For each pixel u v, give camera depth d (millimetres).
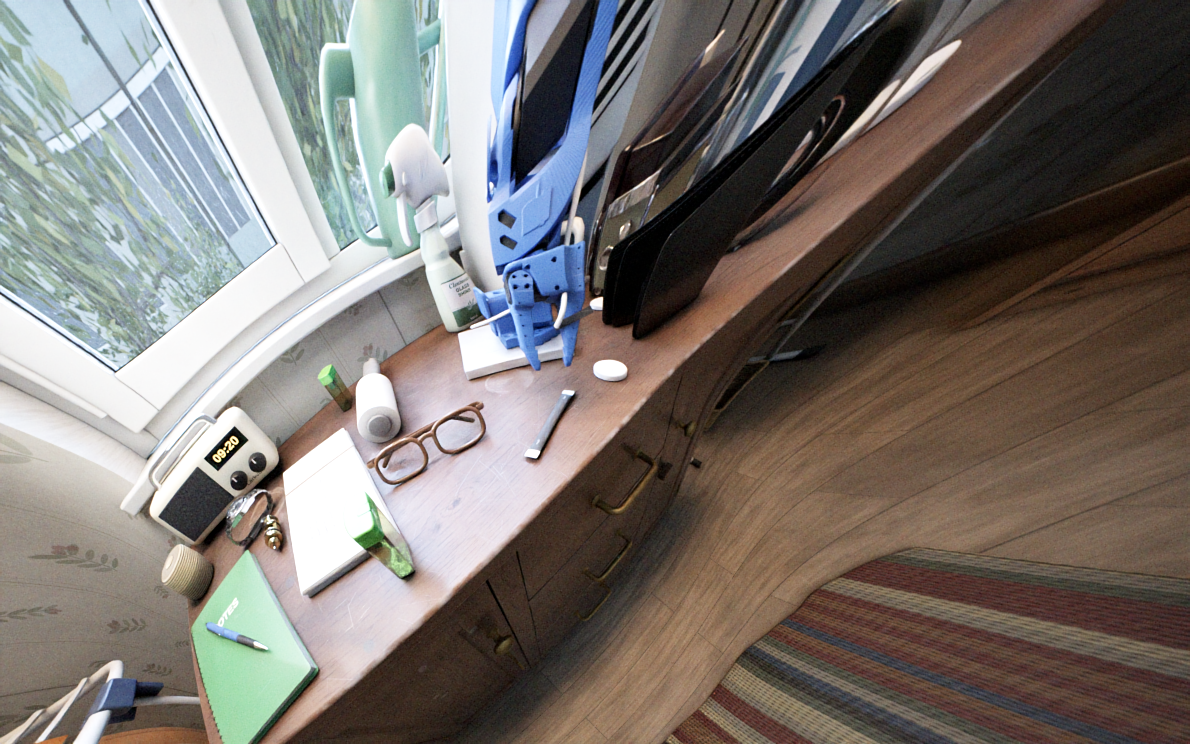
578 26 143
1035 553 646
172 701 394
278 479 429
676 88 279
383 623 241
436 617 238
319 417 479
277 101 326
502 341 343
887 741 560
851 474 787
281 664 247
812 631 643
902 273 1026
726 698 640
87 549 364
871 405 868
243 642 265
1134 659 573
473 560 237
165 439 428
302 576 285
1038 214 955
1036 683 571
